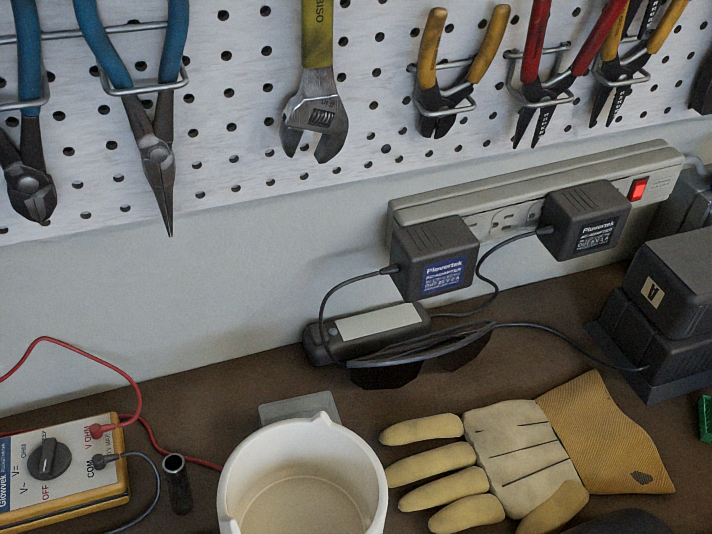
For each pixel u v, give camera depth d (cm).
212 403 62.3
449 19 47.1
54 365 58.6
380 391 64.3
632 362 66.6
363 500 51.1
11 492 52.2
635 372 66.3
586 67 50.8
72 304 54.9
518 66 51.9
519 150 61.5
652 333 63.3
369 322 66.7
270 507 51.0
